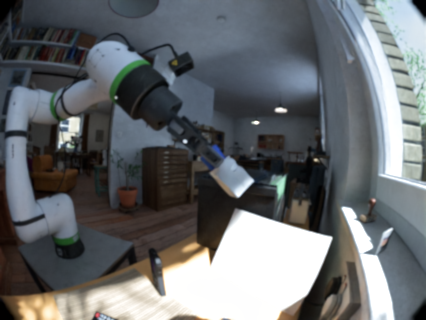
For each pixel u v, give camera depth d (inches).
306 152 225.64
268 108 214.73
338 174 30.35
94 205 84.07
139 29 62.49
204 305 10.73
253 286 12.56
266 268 12.86
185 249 20.68
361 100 18.31
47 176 76.66
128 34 64.80
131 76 8.55
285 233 13.52
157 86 9.75
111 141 83.68
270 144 261.46
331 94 41.25
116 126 85.34
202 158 11.38
